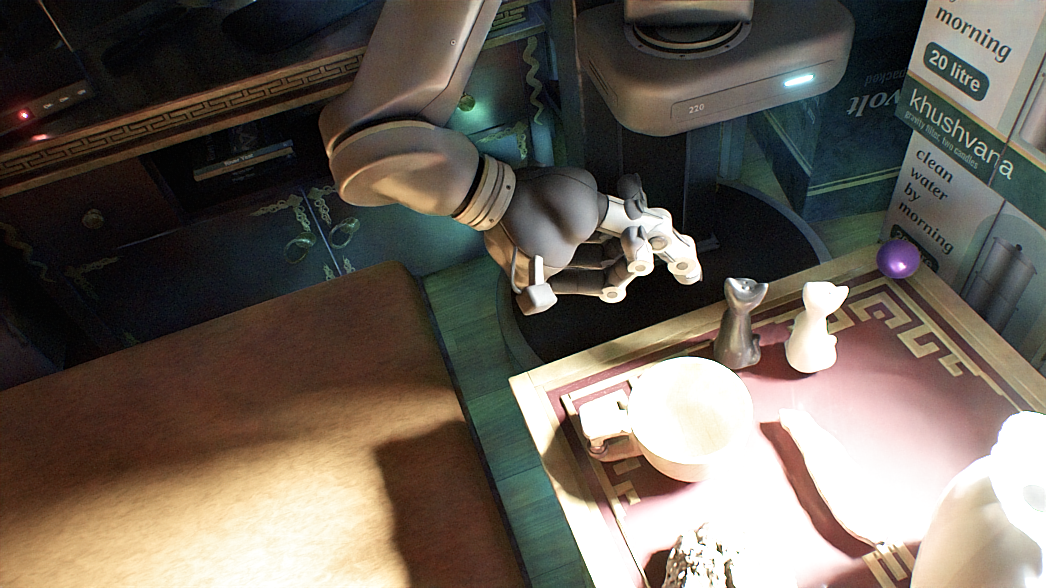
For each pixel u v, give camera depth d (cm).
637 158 116.2
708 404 72.8
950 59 85.3
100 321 150.6
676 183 122.3
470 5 50.1
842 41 84.9
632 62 86.0
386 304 112.0
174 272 148.1
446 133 57.2
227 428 100.6
